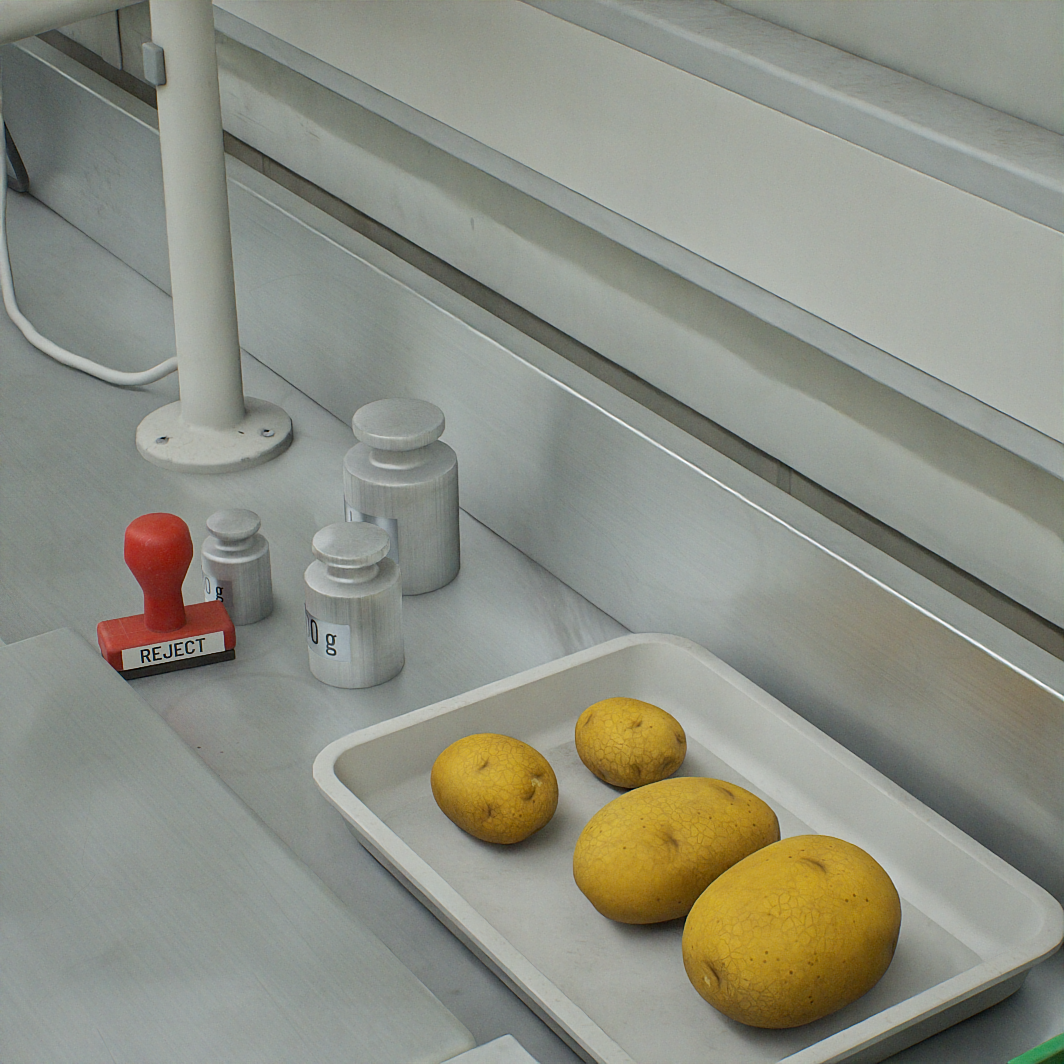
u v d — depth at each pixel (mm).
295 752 988
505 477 1124
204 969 717
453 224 1166
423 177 1178
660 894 858
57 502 1180
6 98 1534
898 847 905
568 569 1098
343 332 1224
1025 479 870
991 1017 841
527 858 919
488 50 1026
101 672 862
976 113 824
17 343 1345
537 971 818
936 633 885
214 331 1196
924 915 886
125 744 822
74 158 1465
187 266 1179
